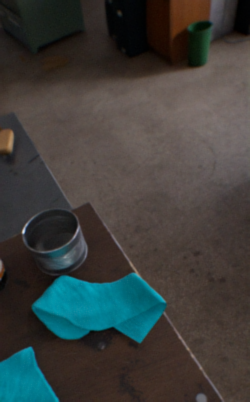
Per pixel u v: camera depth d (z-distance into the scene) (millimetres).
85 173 2197
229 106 2306
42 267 490
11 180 811
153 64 2832
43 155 2399
